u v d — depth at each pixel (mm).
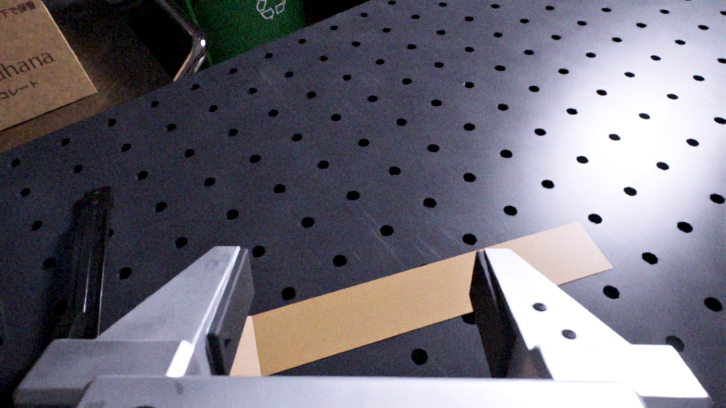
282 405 50
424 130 487
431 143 474
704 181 426
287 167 462
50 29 647
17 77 659
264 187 447
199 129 505
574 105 501
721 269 368
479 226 406
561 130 477
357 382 53
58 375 69
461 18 624
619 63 544
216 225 420
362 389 52
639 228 396
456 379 54
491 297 93
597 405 50
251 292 110
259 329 353
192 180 457
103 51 815
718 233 390
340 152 472
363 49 589
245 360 335
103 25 872
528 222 406
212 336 84
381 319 354
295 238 407
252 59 586
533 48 572
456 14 631
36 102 693
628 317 347
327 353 339
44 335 360
